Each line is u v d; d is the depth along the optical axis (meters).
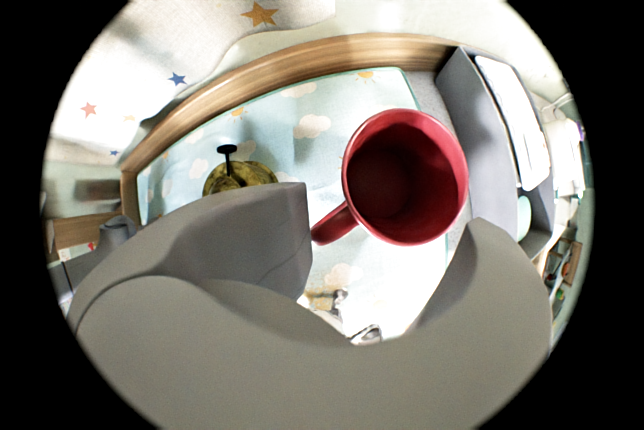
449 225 0.080
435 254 0.173
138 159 0.219
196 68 0.076
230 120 0.200
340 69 0.183
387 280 0.183
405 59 0.158
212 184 0.158
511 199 0.104
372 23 0.120
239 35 0.078
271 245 0.069
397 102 0.167
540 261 0.102
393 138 0.129
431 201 0.118
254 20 0.065
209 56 0.075
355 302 0.190
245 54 0.147
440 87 0.172
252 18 0.063
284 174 0.194
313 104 0.182
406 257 0.179
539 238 0.102
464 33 0.089
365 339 0.097
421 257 0.177
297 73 0.179
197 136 0.211
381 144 0.151
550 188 0.080
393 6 0.085
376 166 0.173
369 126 0.091
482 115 0.117
